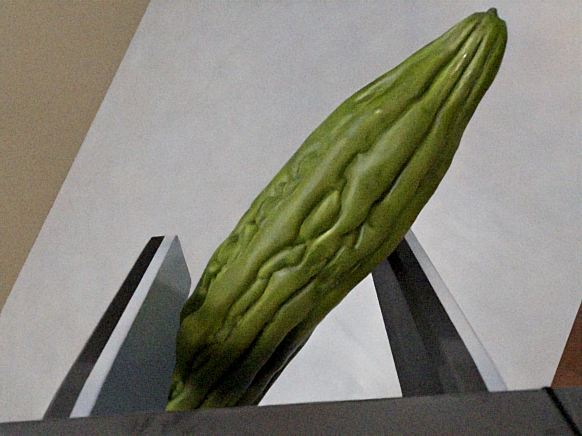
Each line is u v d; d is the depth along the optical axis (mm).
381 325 369
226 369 93
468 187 364
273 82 541
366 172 71
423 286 79
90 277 630
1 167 676
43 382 614
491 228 344
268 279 86
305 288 84
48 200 754
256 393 101
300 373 397
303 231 79
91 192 703
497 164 357
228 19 638
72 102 735
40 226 756
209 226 525
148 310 83
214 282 93
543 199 330
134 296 82
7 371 676
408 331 78
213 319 91
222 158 550
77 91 736
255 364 93
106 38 749
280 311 87
